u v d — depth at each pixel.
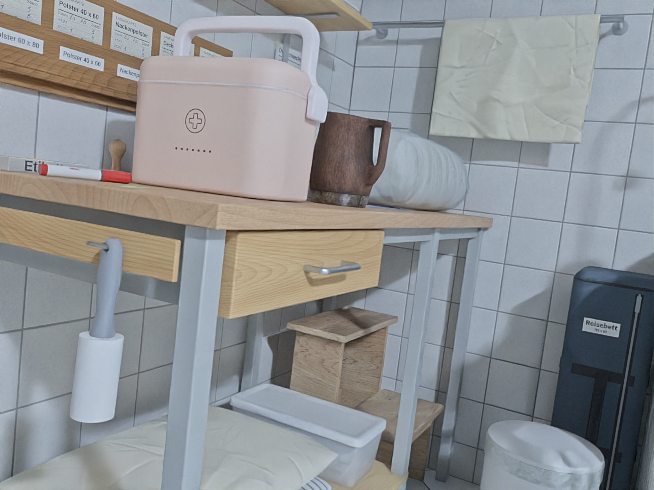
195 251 0.686
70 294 1.168
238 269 0.721
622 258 1.701
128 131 1.237
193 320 0.690
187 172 0.958
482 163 1.882
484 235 1.884
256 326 1.683
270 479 1.111
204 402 0.717
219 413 1.371
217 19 1.050
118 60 1.142
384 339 1.941
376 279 1.113
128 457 1.100
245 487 1.063
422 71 1.966
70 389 1.202
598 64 1.717
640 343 1.479
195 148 0.949
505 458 1.293
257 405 1.493
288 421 1.443
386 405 1.830
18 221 0.822
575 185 1.755
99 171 0.914
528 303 1.827
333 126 1.119
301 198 1.012
